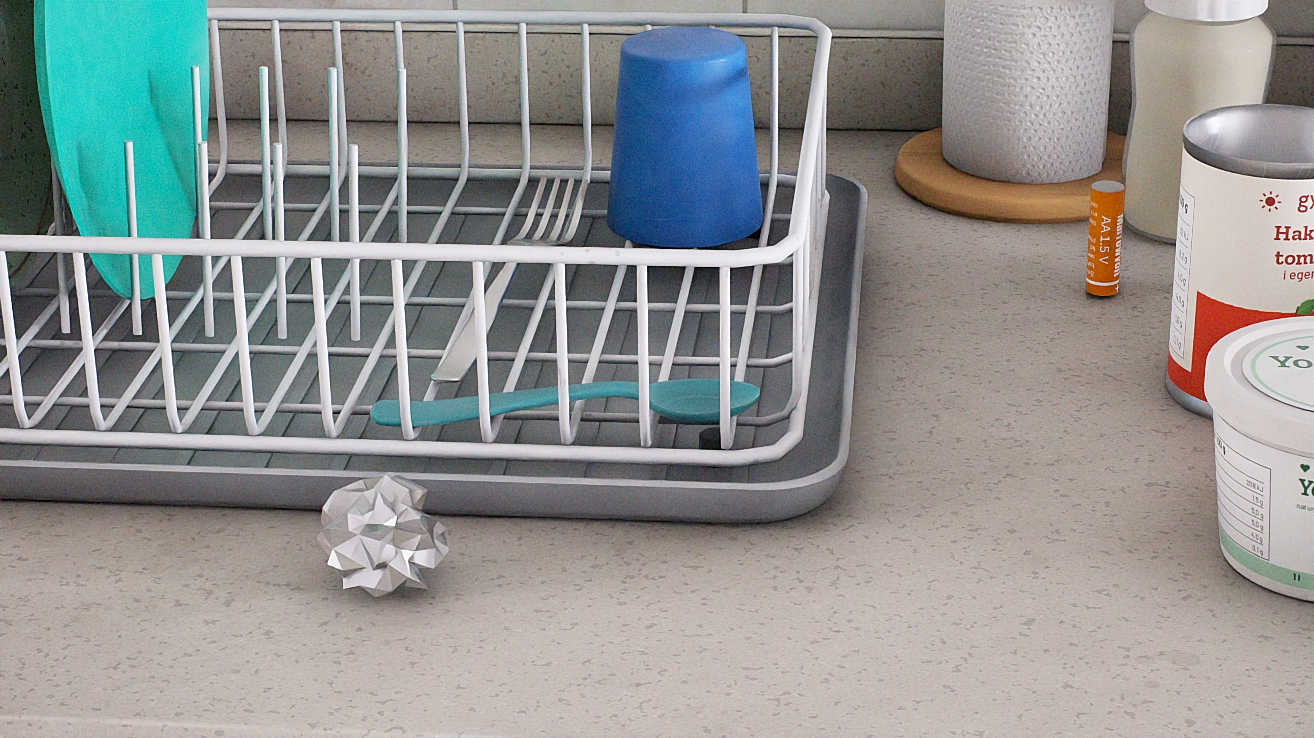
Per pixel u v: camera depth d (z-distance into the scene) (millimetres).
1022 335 1081
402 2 1332
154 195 1102
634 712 808
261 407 981
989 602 870
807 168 975
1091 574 887
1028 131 1206
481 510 928
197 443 944
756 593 878
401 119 1099
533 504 923
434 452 935
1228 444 866
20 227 1104
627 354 1056
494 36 1330
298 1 1337
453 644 849
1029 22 1185
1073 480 954
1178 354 1009
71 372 1004
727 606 870
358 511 871
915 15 1308
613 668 833
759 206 1137
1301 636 845
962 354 1064
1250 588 876
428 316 1096
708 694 818
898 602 871
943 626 855
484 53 1335
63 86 1001
